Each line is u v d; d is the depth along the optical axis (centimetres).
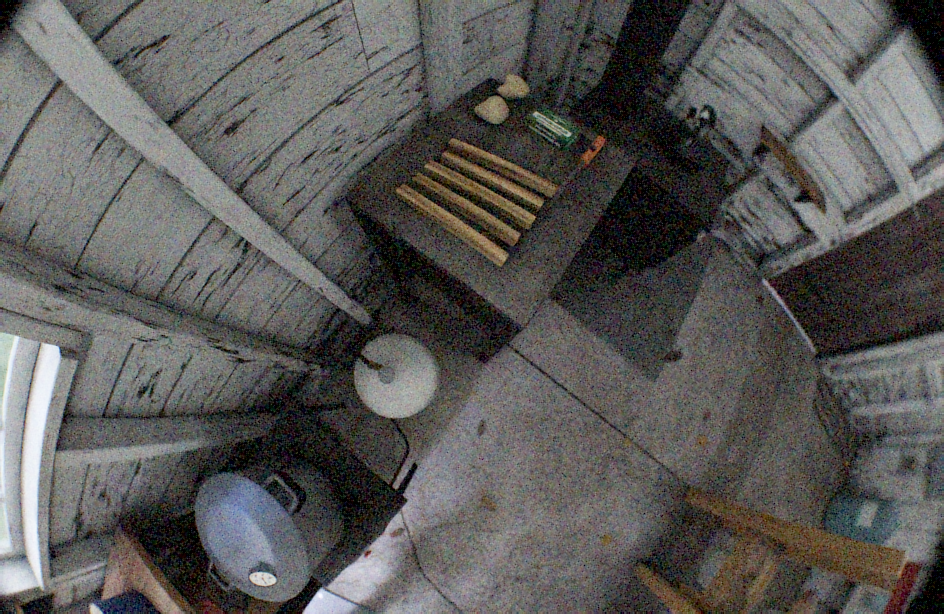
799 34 30.6
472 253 56.0
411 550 114.3
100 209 24.0
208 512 45.8
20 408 15.1
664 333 134.7
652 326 135.6
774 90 62.1
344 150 66.7
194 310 54.7
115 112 15.0
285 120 46.8
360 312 115.5
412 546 114.8
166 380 55.0
